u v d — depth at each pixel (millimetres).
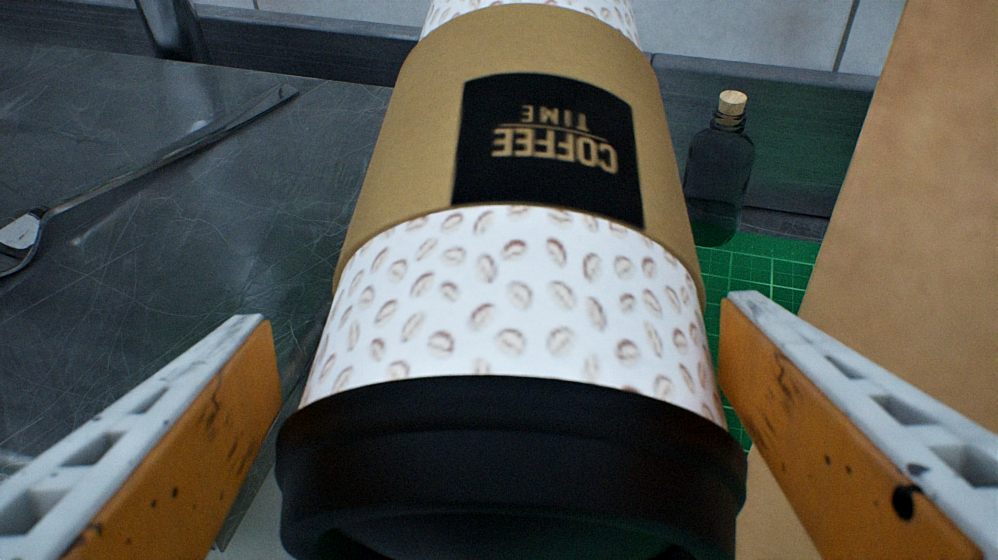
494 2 129
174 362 86
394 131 118
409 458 81
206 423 78
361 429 84
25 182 349
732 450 92
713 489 89
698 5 471
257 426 94
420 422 81
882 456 61
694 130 505
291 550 100
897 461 60
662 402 85
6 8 590
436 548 97
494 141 105
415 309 91
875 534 62
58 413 254
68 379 264
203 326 281
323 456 88
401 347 89
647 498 81
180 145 359
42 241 318
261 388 96
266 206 332
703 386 96
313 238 316
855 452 65
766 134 493
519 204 98
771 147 498
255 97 394
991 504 53
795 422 78
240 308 288
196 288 296
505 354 85
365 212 111
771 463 86
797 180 510
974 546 50
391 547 101
